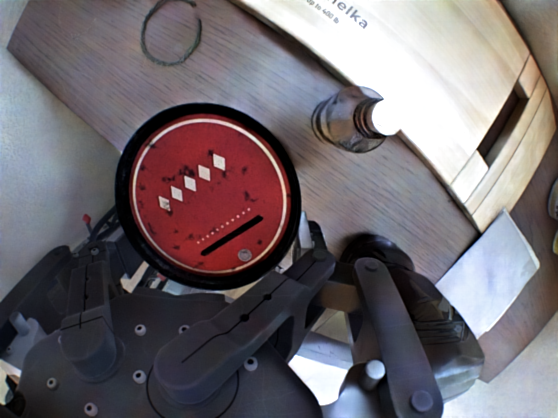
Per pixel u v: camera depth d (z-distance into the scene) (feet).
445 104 0.546
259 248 0.355
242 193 0.327
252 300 0.192
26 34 0.441
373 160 0.650
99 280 0.195
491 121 0.558
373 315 0.194
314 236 0.350
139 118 0.590
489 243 0.709
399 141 0.633
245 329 0.164
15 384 0.735
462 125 0.564
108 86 0.552
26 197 1.179
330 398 0.869
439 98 0.541
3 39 0.430
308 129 0.619
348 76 0.526
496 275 0.752
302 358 0.761
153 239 0.346
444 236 0.740
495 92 0.528
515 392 1.013
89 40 0.497
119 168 0.287
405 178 0.669
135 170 0.311
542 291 0.916
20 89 0.710
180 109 0.275
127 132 0.600
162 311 0.195
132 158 0.303
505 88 0.522
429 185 0.678
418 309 0.396
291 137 0.625
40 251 1.645
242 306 0.185
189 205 0.330
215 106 0.268
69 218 1.958
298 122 0.613
